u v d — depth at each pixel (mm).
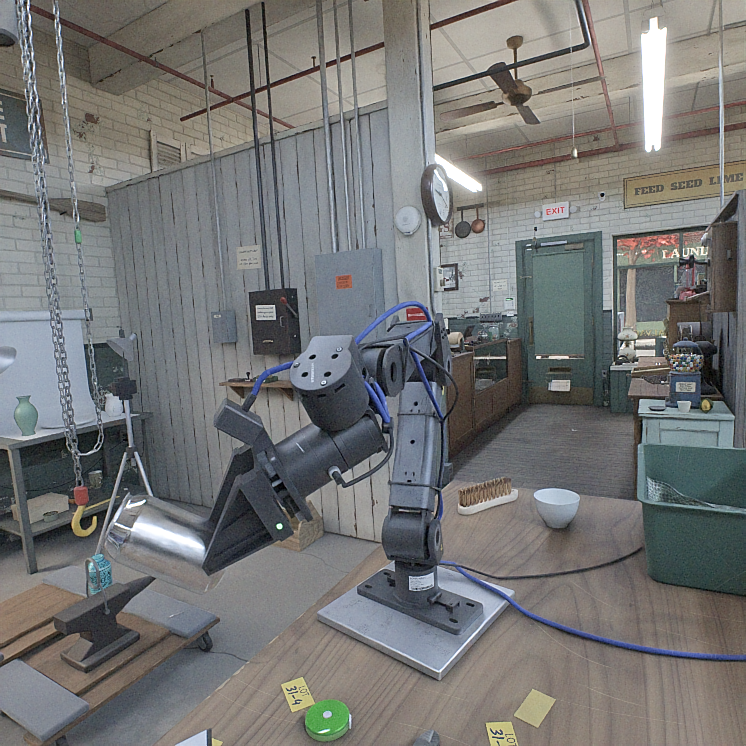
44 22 3167
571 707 542
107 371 3685
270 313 2875
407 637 662
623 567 828
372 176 2569
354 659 644
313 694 586
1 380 3035
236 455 514
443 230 7025
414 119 2383
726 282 2369
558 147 6155
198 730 539
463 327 7079
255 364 3137
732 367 2658
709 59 3774
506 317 6760
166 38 3100
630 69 4048
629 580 788
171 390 3576
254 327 2950
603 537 942
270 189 2903
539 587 786
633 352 5993
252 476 436
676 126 5515
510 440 4919
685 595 735
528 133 5855
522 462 4192
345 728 527
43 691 1582
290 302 2848
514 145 6269
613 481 3607
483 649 648
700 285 3057
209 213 3169
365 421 489
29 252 3199
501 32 3654
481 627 675
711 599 720
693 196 5513
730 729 495
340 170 2655
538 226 6399
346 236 2690
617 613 705
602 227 6033
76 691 1589
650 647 618
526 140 6100
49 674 1675
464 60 4050
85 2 3006
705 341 2808
